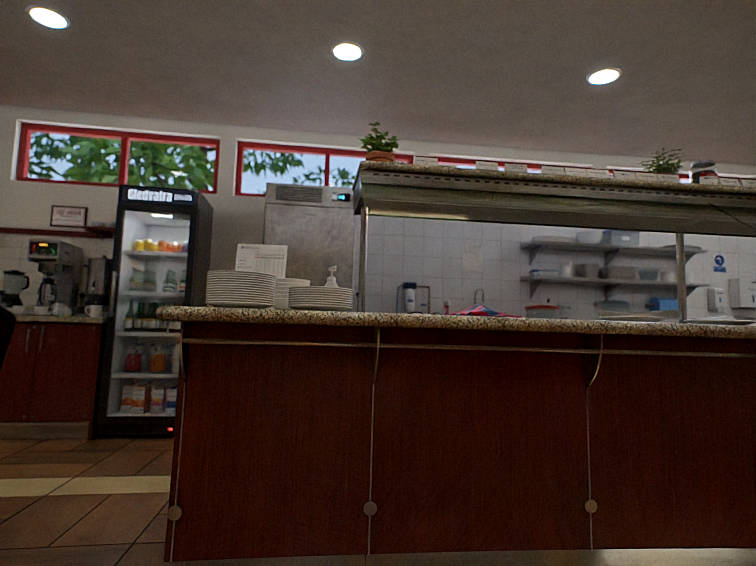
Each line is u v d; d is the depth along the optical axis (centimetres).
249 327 154.5
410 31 318.0
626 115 429.2
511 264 494.0
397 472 155.8
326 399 155.3
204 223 421.0
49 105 444.3
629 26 308.8
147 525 212.2
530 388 164.4
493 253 492.7
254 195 475.6
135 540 197.8
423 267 481.7
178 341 143.2
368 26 314.1
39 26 328.1
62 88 411.5
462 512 157.2
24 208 440.2
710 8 291.8
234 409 151.3
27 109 449.5
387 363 159.0
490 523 158.0
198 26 320.3
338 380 156.4
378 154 215.4
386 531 153.5
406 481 155.9
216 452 149.4
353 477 153.9
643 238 516.1
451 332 162.9
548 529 160.2
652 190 211.8
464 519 157.0
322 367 156.2
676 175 218.0
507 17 302.1
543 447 162.9
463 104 415.3
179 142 473.2
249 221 464.9
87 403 367.5
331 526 151.5
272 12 303.6
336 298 151.7
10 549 189.2
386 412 157.3
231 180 466.8
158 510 229.3
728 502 169.3
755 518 169.9
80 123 454.2
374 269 475.0
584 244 474.0
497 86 384.3
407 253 481.1
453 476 158.0
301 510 150.8
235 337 153.6
